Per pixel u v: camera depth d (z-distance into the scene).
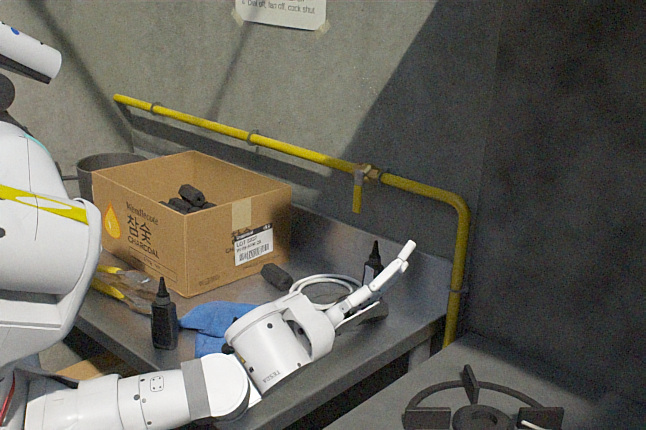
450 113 1.255
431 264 1.336
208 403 0.856
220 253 1.371
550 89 1.094
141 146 1.960
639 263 1.066
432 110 1.279
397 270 0.947
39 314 0.734
